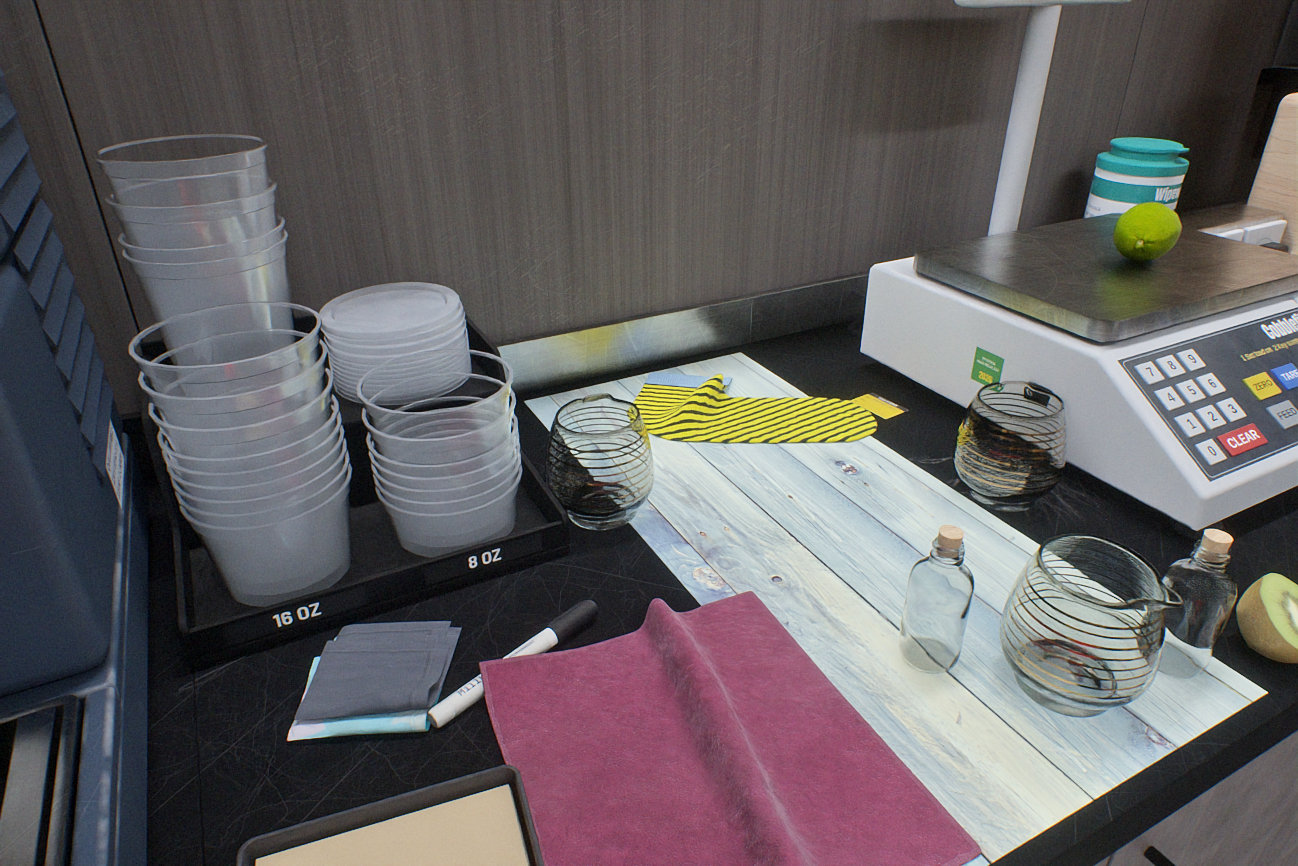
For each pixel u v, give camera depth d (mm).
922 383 888
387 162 764
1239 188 1426
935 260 847
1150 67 1195
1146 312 717
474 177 807
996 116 1094
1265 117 1371
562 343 914
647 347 970
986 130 1096
